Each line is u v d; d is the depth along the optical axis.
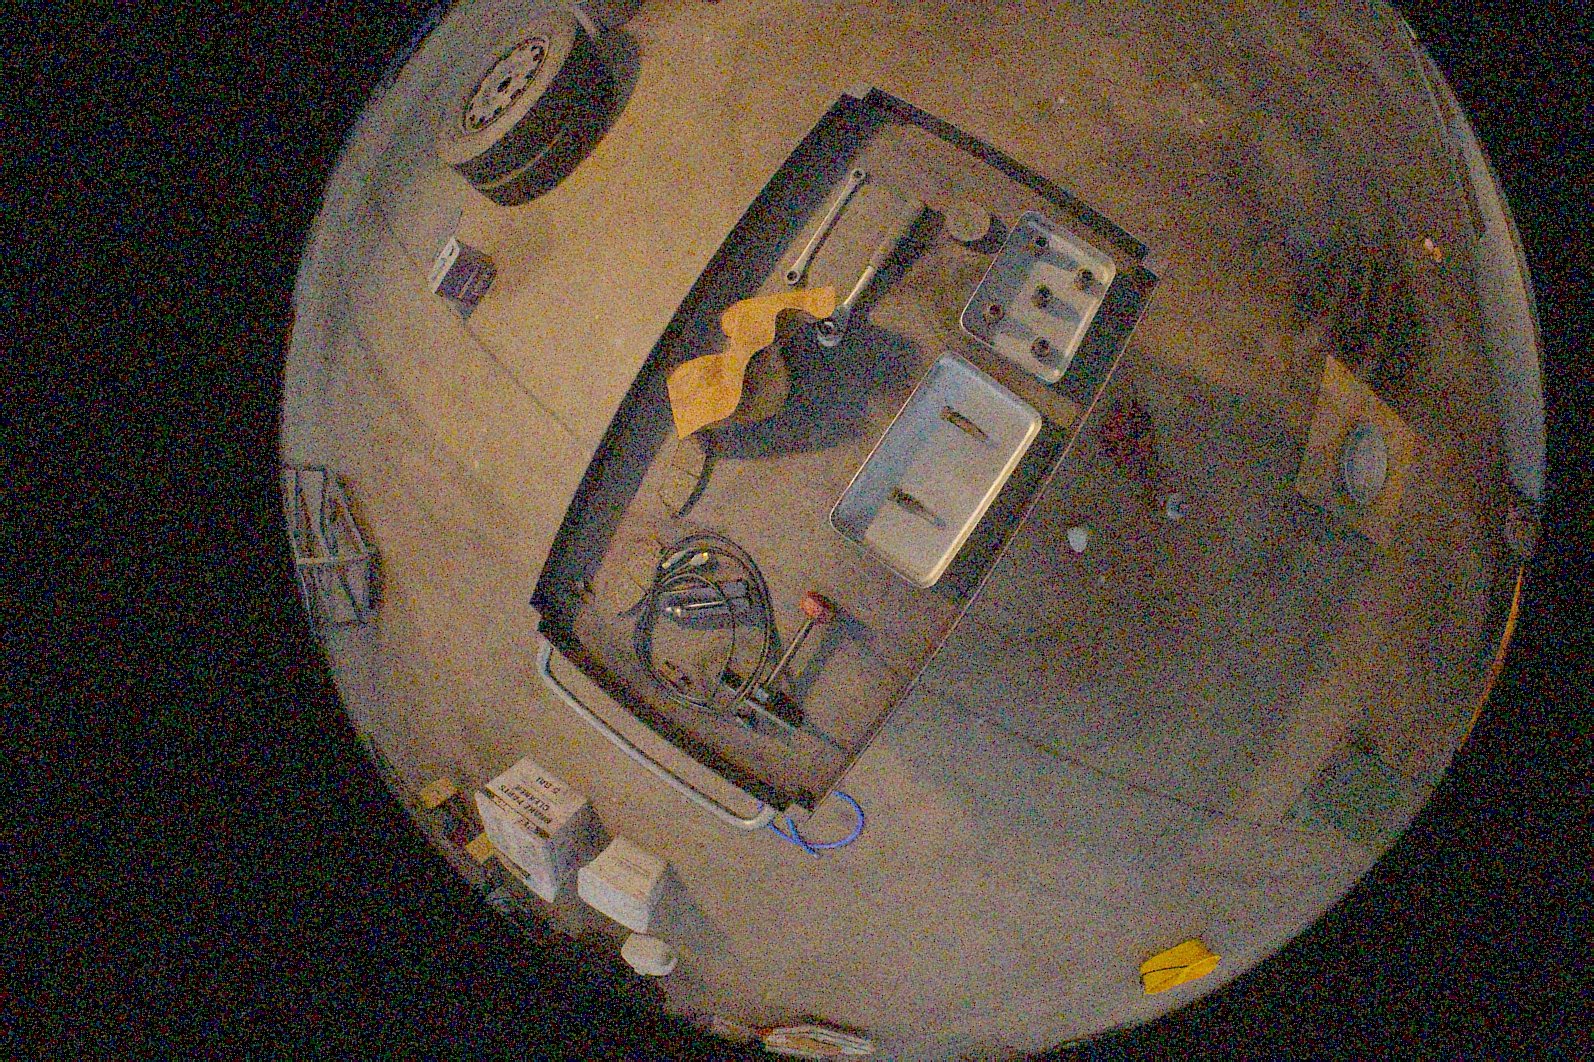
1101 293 0.653
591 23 1.552
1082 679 1.435
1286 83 1.572
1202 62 1.563
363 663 1.361
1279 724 1.425
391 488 1.430
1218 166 1.532
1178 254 1.509
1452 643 1.440
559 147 1.363
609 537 0.640
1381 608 1.452
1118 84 1.544
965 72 1.536
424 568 1.416
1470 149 0.332
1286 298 1.509
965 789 1.411
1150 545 1.459
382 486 1.429
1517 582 0.612
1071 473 1.468
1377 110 1.592
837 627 0.639
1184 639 1.444
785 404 0.653
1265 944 1.303
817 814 1.399
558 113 1.262
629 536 0.641
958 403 0.648
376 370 1.456
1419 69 0.483
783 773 0.624
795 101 1.523
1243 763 1.416
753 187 1.504
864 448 0.651
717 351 0.656
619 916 1.032
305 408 1.431
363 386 1.450
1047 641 1.441
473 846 1.056
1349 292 1.517
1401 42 1.693
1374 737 1.415
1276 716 1.428
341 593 1.381
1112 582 1.452
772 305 0.583
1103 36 1.558
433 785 1.186
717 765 0.599
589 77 1.333
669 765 1.400
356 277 1.479
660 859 1.353
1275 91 1.566
